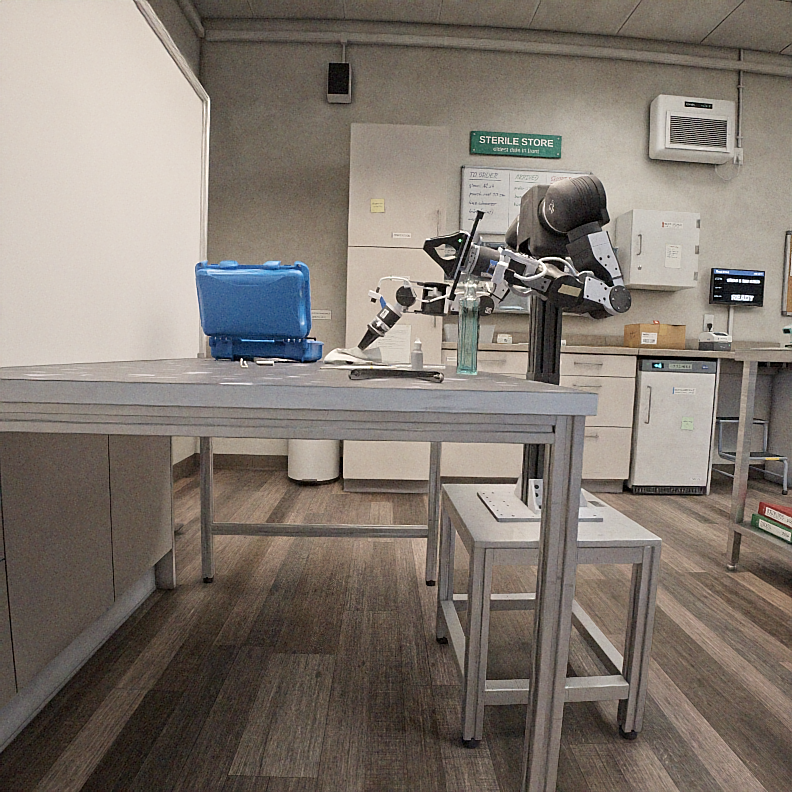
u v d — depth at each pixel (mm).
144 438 1516
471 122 3389
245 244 3422
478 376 933
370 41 3297
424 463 2985
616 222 3460
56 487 1091
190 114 1590
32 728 1057
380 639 1492
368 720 1150
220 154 3368
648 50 3373
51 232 913
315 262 3443
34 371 710
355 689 1260
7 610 935
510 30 3343
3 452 926
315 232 3426
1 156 769
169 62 1401
